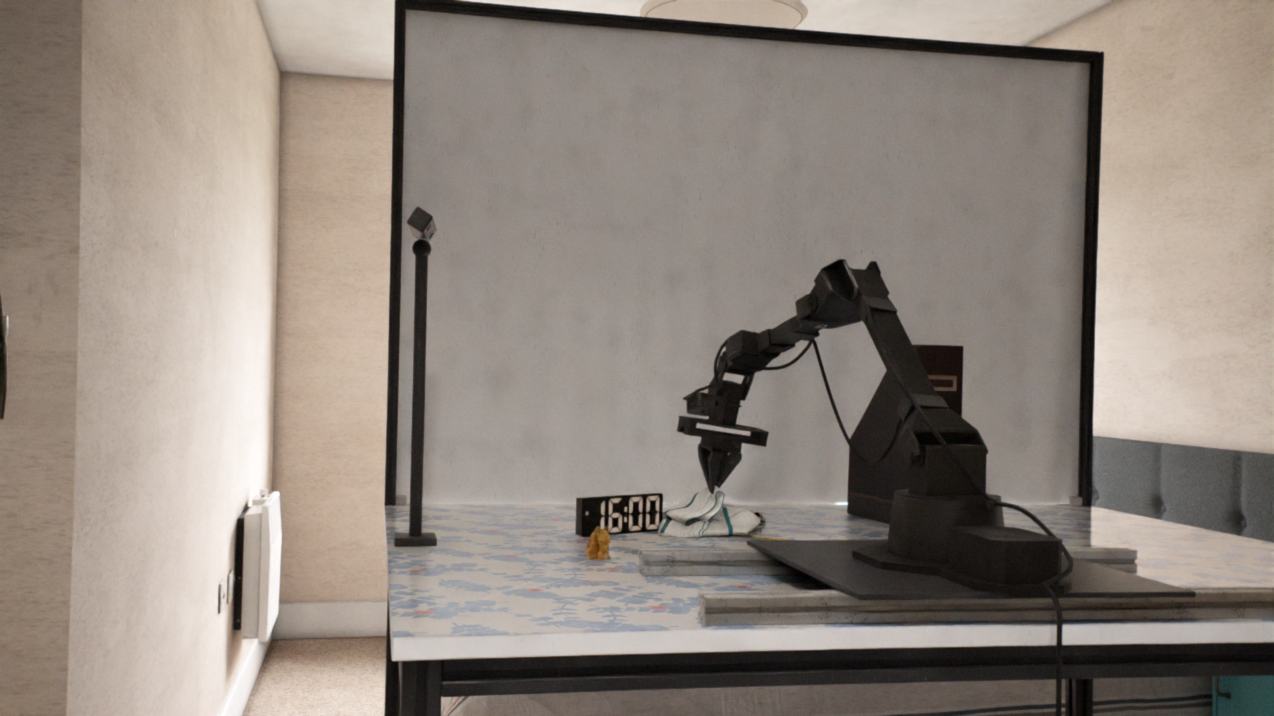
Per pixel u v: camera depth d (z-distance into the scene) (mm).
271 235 4848
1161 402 3663
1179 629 1321
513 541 1787
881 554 1443
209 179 3079
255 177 4196
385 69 5056
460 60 2259
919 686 2641
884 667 1271
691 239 2348
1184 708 2774
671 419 2340
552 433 2294
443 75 2256
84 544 1843
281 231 5152
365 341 5224
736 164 2366
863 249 2430
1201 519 3351
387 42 4634
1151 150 3744
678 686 1217
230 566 3721
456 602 1321
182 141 2657
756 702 2575
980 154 2479
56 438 1766
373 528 5234
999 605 1297
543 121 2287
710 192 2351
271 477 5100
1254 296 3299
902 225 2438
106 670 2025
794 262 2401
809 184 2406
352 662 4770
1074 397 2524
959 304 2472
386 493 2200
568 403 2292
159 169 2389
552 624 1219
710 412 1964
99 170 1887
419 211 1662
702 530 1883
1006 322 2484
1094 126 2491
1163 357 3659
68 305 1768
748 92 2373
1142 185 3781
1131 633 1310
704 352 2347
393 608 1283
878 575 1346
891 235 2434
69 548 1770
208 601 3246
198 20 2866
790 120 2389
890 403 2106
